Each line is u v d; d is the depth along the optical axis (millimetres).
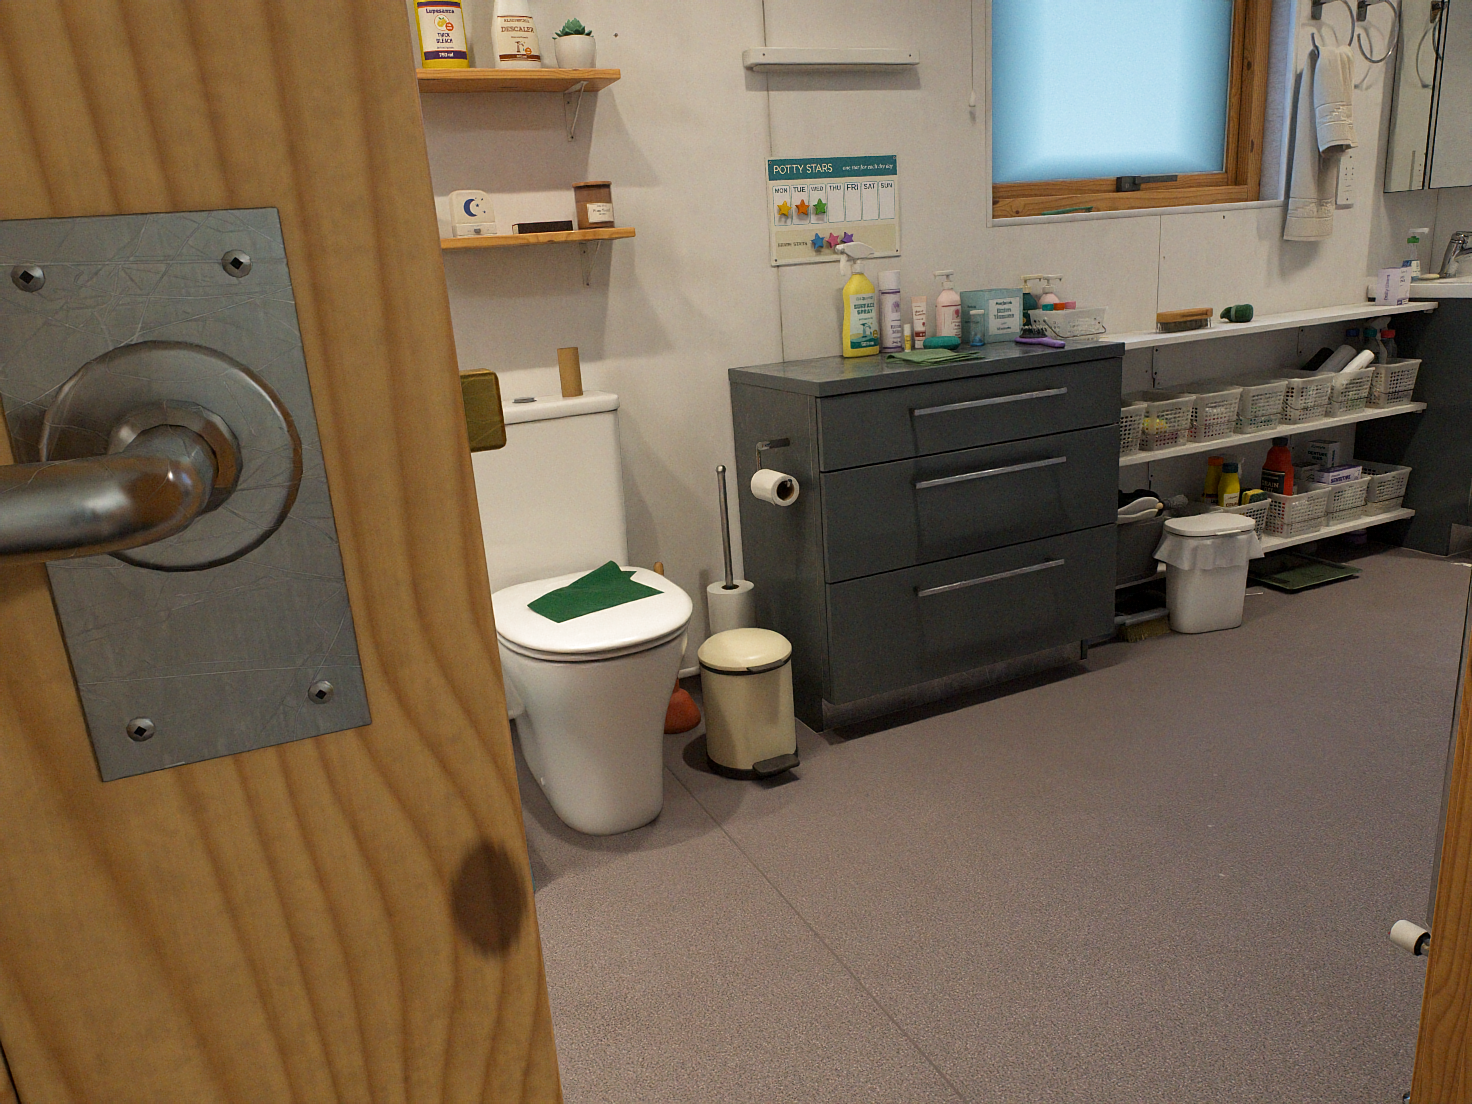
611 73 2040
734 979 1574
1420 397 3202
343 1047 269
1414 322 3178
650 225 2291
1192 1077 1329
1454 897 1024
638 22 2185
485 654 260
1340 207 3160
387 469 241
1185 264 2955
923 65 2479
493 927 278
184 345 215
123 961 243
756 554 2489
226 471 216
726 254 2379
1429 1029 1074
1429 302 3107
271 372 225
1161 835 1862
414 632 252
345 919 262
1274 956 1535
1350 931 1576
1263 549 3024
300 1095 268
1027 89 2775
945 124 2538
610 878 1859
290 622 239
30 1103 242
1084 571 2465
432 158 2078
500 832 272
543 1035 291
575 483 2180
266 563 234
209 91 211
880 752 2247
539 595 2015
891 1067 1382
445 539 249
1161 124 2985
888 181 2504
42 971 237
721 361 2433
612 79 2051
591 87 2123
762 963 1605
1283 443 3069
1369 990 1454
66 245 206
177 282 215
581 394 2205
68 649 223
